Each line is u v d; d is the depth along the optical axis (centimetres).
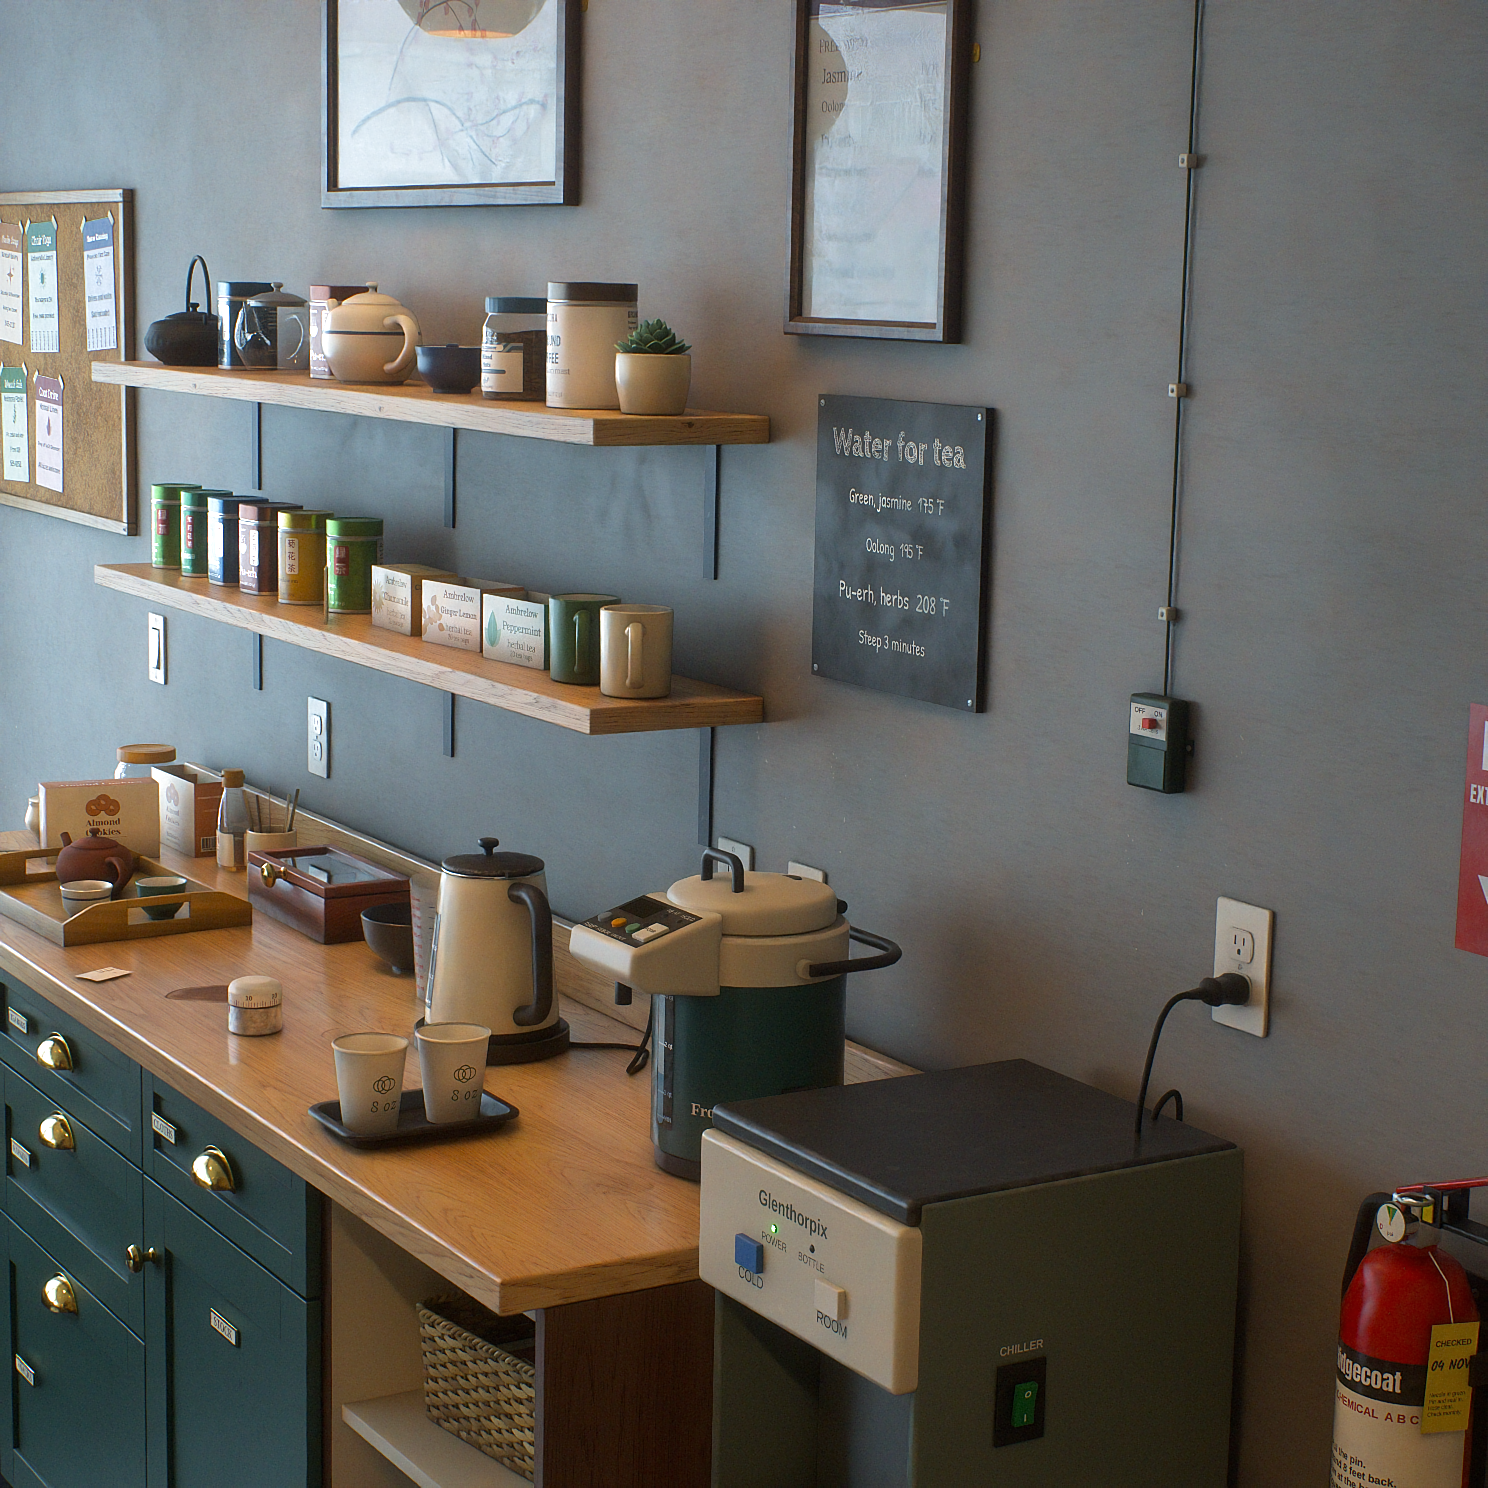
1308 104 241.0
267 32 428.1
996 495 281.8
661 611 321.4
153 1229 344.6
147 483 484.5
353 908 385.4
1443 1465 226.3
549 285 322.7
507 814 377.5
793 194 305.7
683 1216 277.1
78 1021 363.6
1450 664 231.4
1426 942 235.8
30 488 534.3
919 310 289.4
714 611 329.0
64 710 529.8
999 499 281.4
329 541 387.8
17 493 541.1
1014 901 283.7
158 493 437.6
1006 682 282.4
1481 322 226.1
